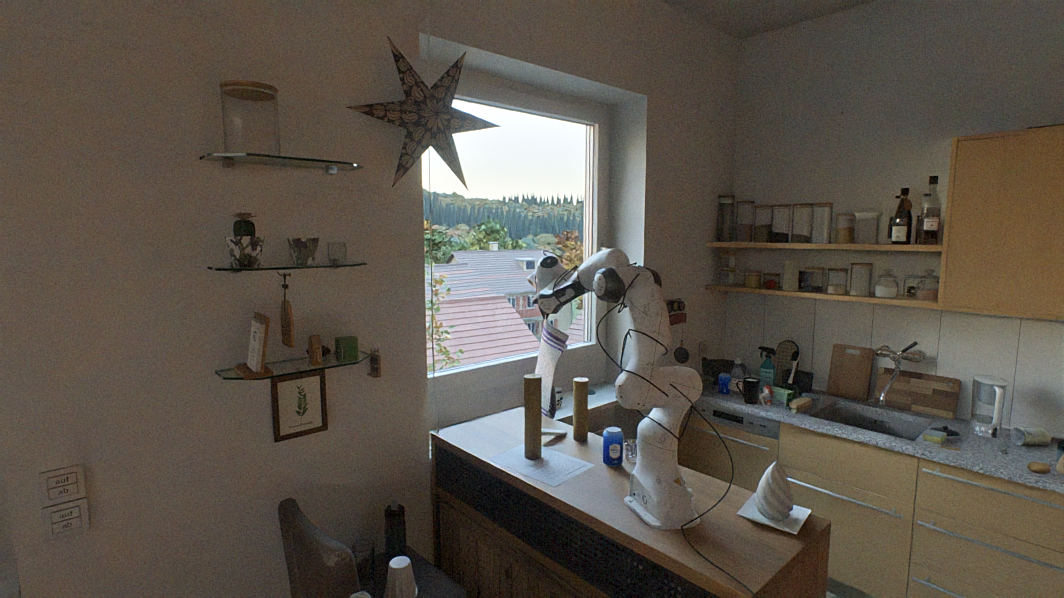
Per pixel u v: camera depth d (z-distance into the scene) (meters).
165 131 1.453
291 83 1.654
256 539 1.704
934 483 2.309
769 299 3.372
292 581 1.575
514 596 1.755
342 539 1.899
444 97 1.843
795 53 3.149
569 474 1.707
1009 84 2.469
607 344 3.169
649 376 1.441
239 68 1.557
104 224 1.384
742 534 1.366
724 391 3.077
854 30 2.915
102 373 1.408
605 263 1.663
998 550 2.117
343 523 1.896
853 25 2.916
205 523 1.602
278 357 1.700
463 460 1.924
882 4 2.810
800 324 3.243
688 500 1.426
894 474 2.419
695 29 3.066
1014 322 2.517
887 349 2.854
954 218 2.383
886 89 2.827
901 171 2.807
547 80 2.533
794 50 3.151
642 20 2.746
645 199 2.894
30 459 1.329
